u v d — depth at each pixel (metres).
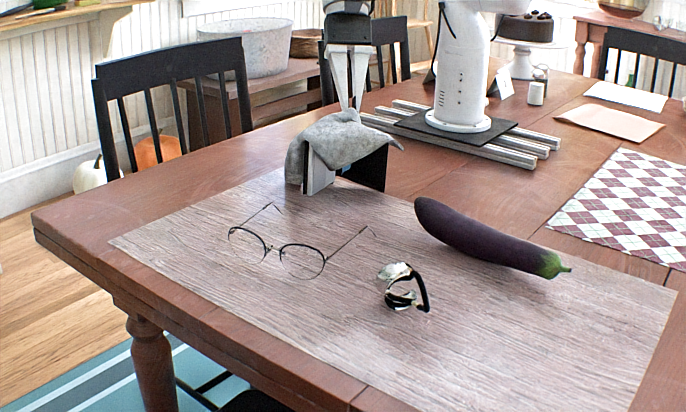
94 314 1.892
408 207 0.902
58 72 2.530
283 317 0.653
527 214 0.890
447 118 1.147
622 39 1.896
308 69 3.105
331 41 0.937
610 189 0.981
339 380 0.565
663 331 0.625
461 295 0.696
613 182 1.009
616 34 1.901
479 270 0.746
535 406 0.529
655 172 1.060
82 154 2.737
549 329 0.636
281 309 0.666
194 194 0.929
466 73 1.102
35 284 2.027
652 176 1.041
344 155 0.870
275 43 2.901
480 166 1.057
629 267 0.753
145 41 2.854
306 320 0.649
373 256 0.773
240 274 0.728
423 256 0.775
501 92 1.453
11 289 1.988
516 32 1.585
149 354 0.998
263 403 0.934
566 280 0.725
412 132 1.176
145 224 0.837
